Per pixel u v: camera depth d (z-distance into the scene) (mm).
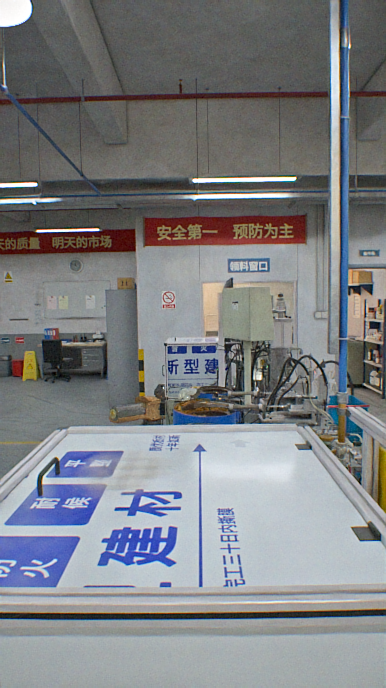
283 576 549
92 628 502
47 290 10271
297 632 500
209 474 885
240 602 486
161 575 556
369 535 637
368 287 8453
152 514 720
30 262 10227
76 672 507
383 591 501
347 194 1141
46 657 506
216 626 488
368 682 505
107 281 10235
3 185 5169
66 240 10164
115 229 10133
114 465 943
